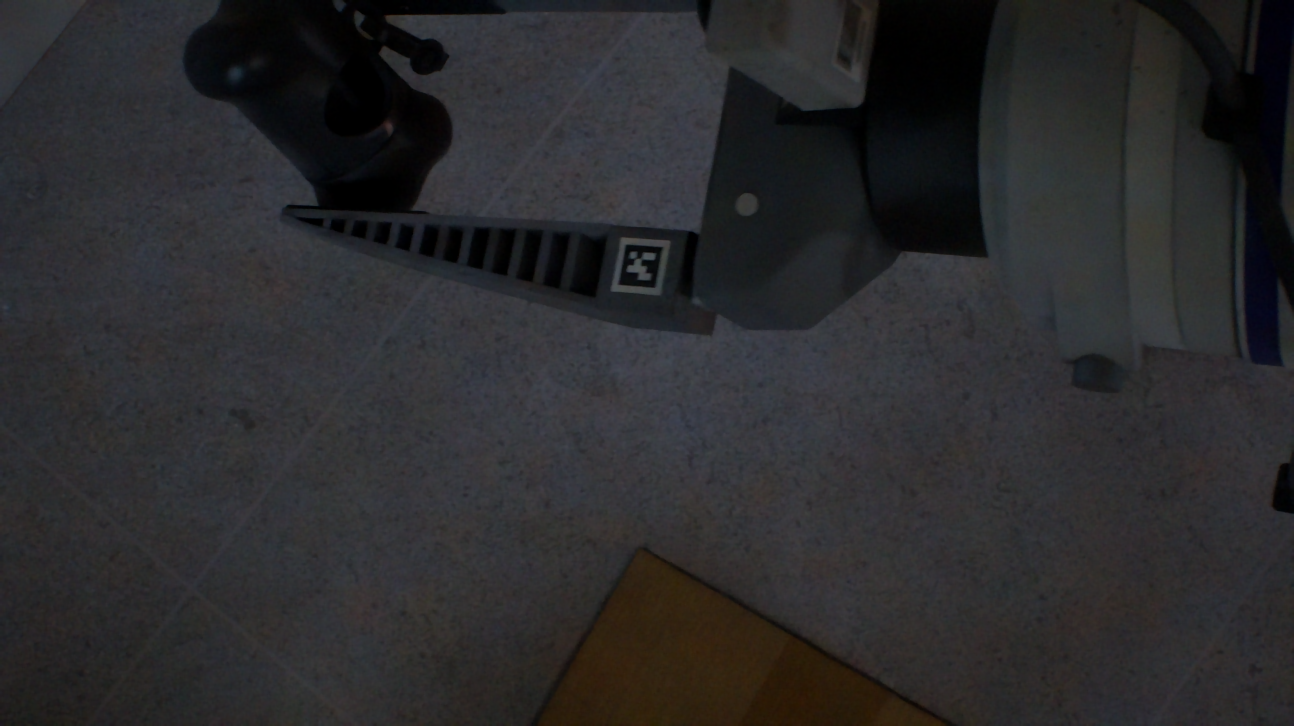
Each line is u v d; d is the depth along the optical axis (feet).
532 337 2.141
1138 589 2.082
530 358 2.138
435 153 1.499
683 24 2.176
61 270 2.172
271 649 2.112
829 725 2.065
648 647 2.083
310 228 1.446
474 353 2.141
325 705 2.102
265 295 2.158
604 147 2.163
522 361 2.138
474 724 2.094
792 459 2.114
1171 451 2.098
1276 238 0.919
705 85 2.167
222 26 1.358
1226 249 0.984
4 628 2.126
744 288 1.196
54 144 2.190
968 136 1.100
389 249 1.394
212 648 2.114
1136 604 2.080
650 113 2.165
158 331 2.159
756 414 2.121
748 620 2.082
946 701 2.076
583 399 2.131
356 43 1.422
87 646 2.120
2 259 2.176
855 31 1.018
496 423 2.131
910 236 1.181
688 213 2.150
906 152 1.127
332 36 1.392
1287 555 2.079
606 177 2.159
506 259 1.354
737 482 2.113
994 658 2.080
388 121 1.449
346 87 1.440
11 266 2.175
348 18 1.473
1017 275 1.086
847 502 2.106
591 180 2.159
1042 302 1.102
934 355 2.121
